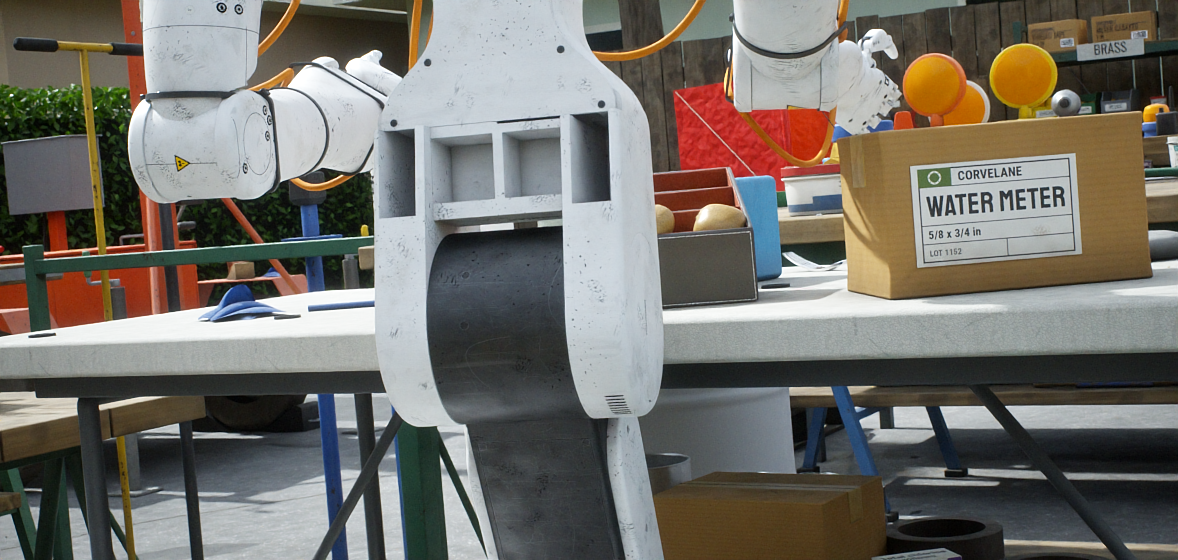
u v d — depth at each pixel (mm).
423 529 2640
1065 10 9492
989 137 1476
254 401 7065
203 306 7183
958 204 1475
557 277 1264
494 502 1380
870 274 1537
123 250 6857
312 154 1470
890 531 2648
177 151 1310
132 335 1826
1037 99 4821
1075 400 4033
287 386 1765
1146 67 9308
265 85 1589
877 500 2587
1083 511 1663
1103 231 1489
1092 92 9458
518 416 1312
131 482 5523
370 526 2405
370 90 1623
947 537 2573
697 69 10604
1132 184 1489
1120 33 8790
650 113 10786
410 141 1384
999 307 1342
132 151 1316
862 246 1555
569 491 1362
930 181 1471
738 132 5352
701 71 10592
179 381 1836
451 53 1318
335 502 3204
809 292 1661
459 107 1314
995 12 9681
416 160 1302
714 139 5422
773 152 5264
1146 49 8673
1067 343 1316
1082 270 1489
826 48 1459
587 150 1326
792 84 1478
